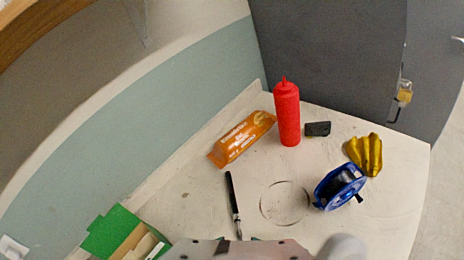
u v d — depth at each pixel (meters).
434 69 0.642
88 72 0.296
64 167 0.300
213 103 0.561
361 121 0.454
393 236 0.231
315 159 0.423
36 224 0.251
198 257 0.122
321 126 0.434
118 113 0.368
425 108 0.813
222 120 0.586
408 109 0.931
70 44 0.252
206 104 0.543
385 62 0.354
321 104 0.601
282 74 0.638
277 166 0.443
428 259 0.511
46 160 0.267
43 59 0.221
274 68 0.645
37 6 0.094
